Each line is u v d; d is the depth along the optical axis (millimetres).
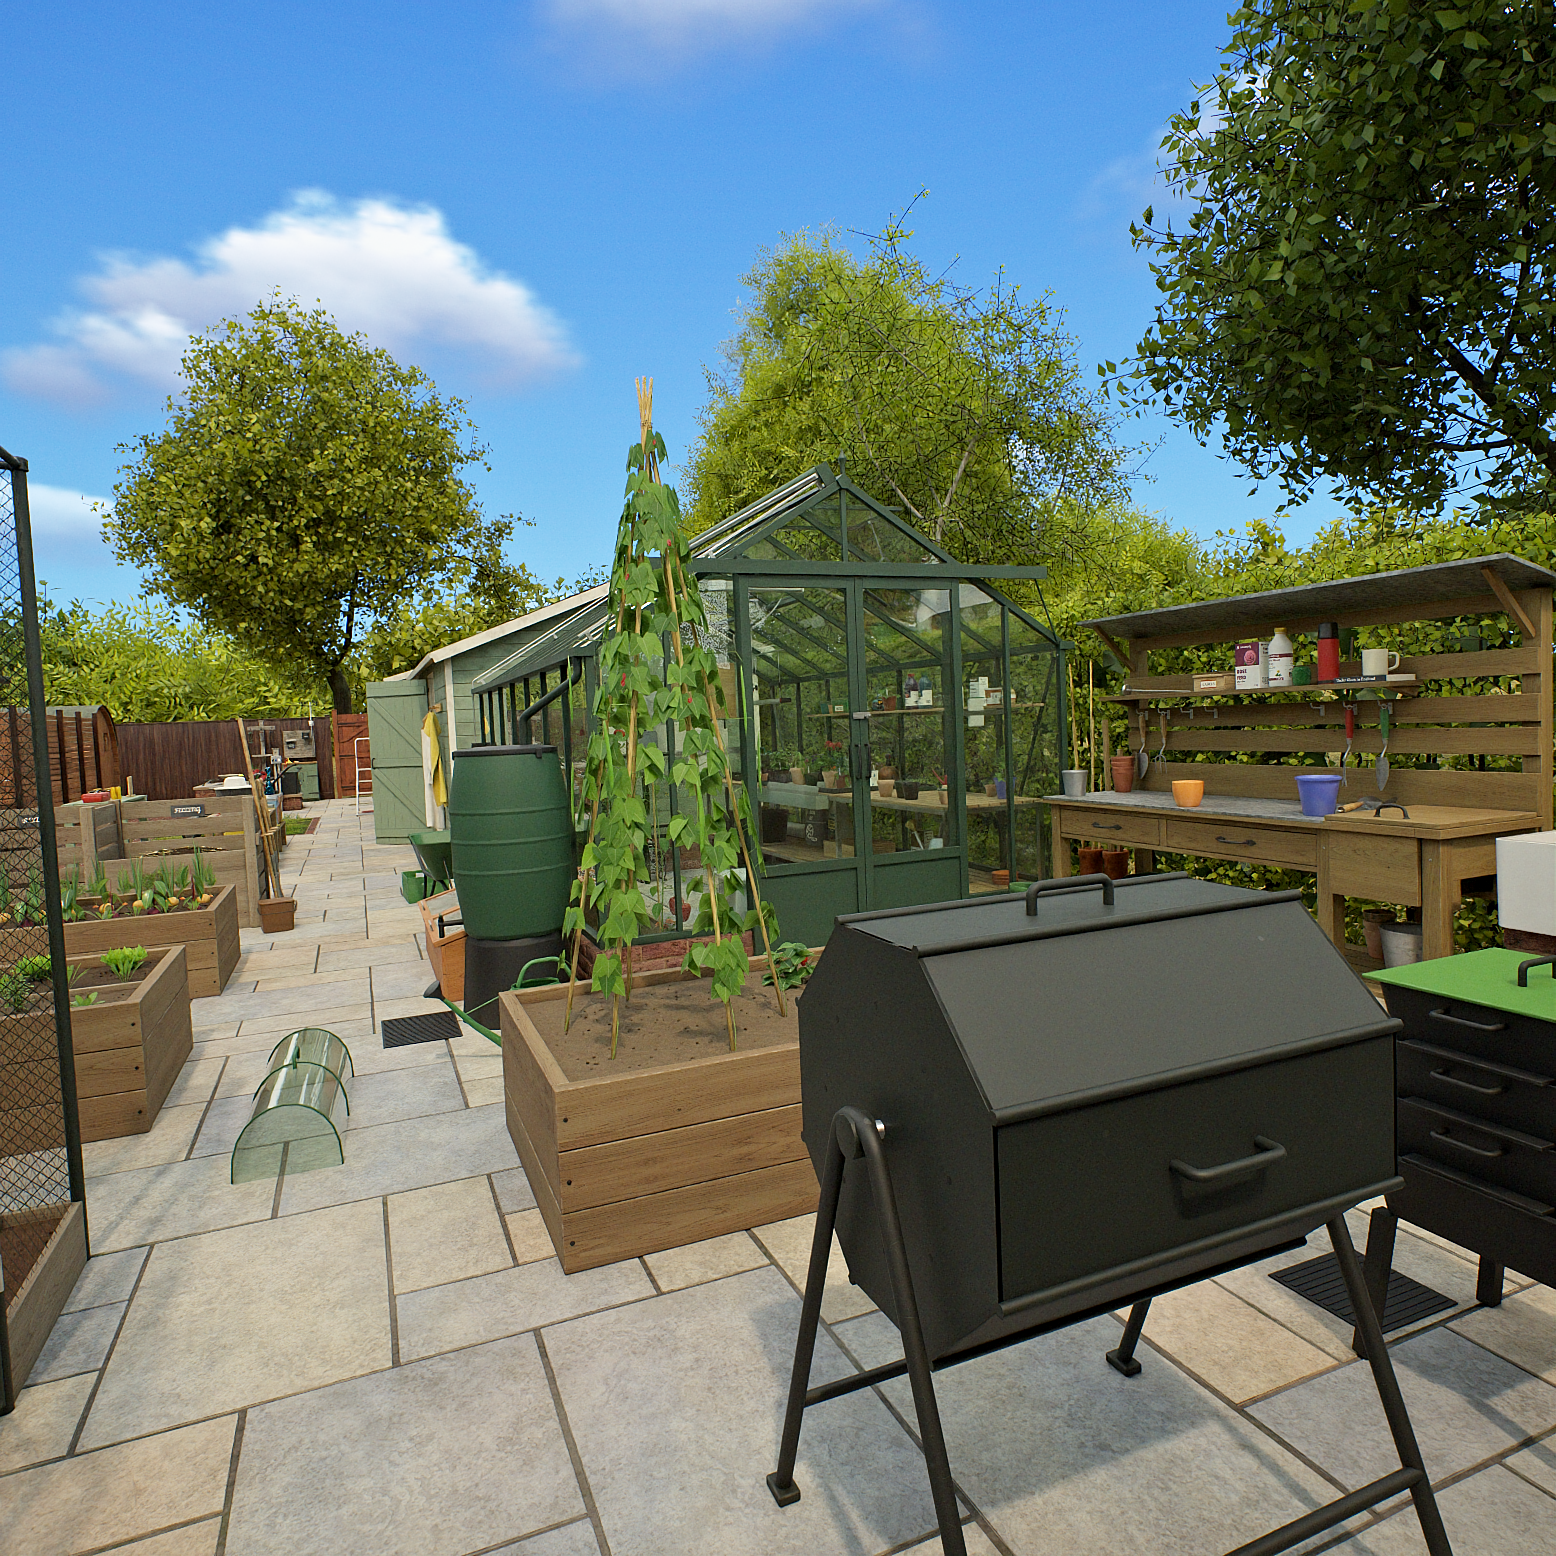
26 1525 1683
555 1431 1852
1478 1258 2287
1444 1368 1920
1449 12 7333
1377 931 3695
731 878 3144
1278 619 4164
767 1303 2231
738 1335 2119
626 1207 2429
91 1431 1908
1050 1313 1274
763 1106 2563
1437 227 8946
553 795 4434
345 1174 2985
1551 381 8751
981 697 5298
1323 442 10499
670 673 2766
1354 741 3826
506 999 3177
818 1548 1566
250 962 5919
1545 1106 1648
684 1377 1990
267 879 7788
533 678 9821
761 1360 2032
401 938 6433
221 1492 1737
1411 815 3272
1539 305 8200
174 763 20600
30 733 13904
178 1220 2739
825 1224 1439
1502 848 2905
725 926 3159
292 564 23721
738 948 2733
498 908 4333
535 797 4357
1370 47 8578
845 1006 1429
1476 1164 1763
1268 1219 1271
